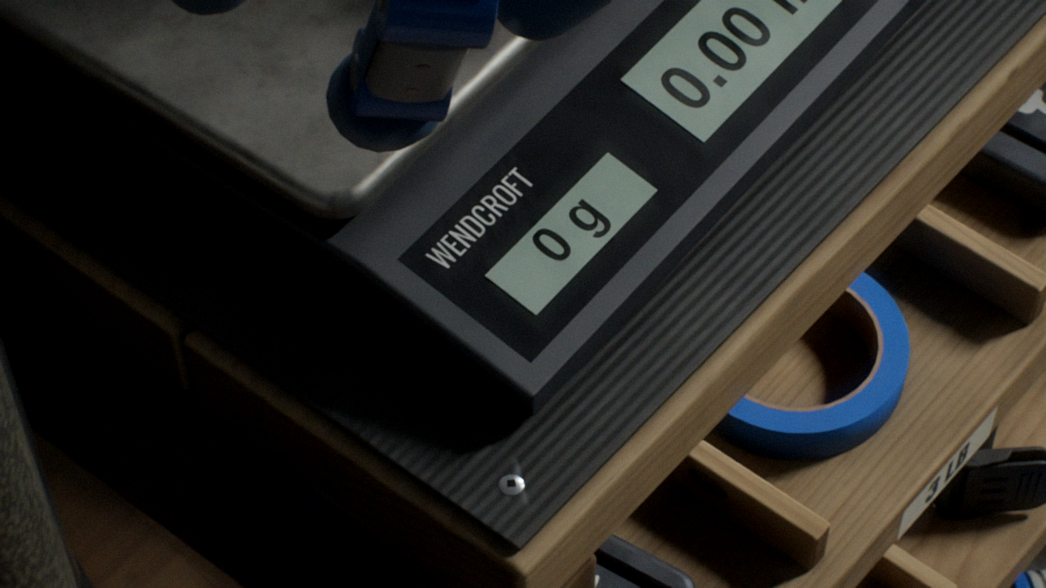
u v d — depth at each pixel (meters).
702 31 0.799
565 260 0.750
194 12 0.466
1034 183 1.161
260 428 0.771
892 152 0.806
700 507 1.082
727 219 0.789
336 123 0.452
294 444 0.761
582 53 0.787
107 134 0.782
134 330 0.786
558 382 0.739
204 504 1.081
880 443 1.102
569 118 0.774
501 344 0.733
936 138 0.814
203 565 0.758
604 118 0.776
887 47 0.833
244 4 0.775
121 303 0.777
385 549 0.772
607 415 0.745
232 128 0.745
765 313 0.772
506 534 0.720
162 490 1.085
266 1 0.776
